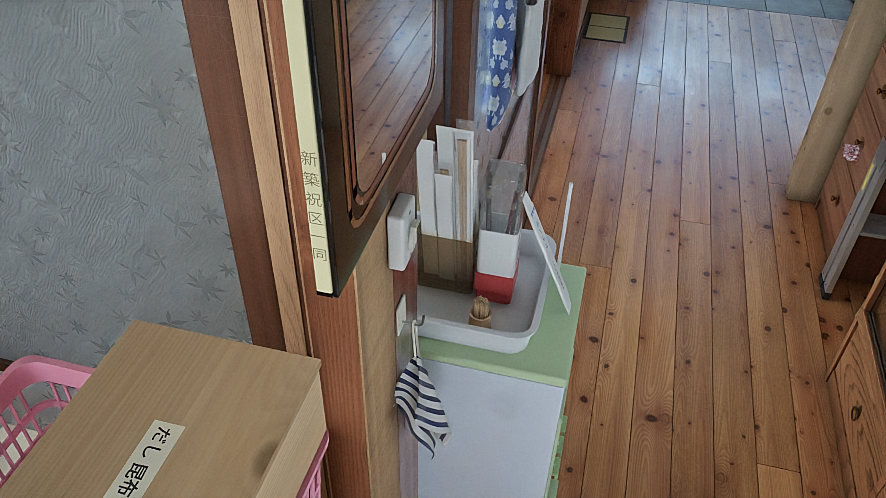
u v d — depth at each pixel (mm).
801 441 2034
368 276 799
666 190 2891
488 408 1257
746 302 2439
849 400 1985
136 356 638
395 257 855
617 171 2983
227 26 765
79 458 562
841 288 2490
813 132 2670
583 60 3697
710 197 2861
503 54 1392
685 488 1922
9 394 744
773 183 2936
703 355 2261
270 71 768
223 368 629
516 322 1254
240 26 744
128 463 559
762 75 3603
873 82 2417
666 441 2028
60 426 583
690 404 2123
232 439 576
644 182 2929
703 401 2131
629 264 2566
